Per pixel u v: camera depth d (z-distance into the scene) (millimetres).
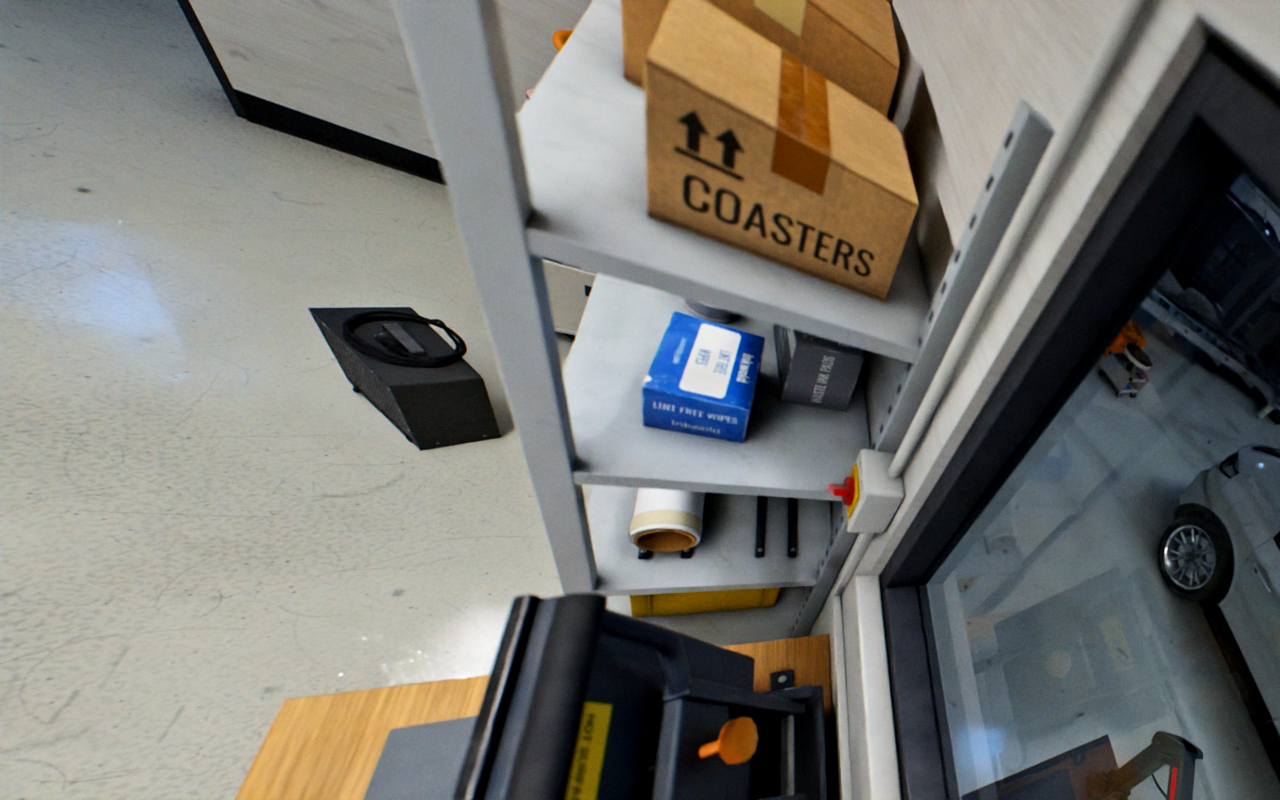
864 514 749
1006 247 501
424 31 297
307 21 1436
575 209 430
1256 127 319
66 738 855
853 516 749
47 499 970
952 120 731
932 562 848
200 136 1442
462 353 1312
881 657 811
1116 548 3250
